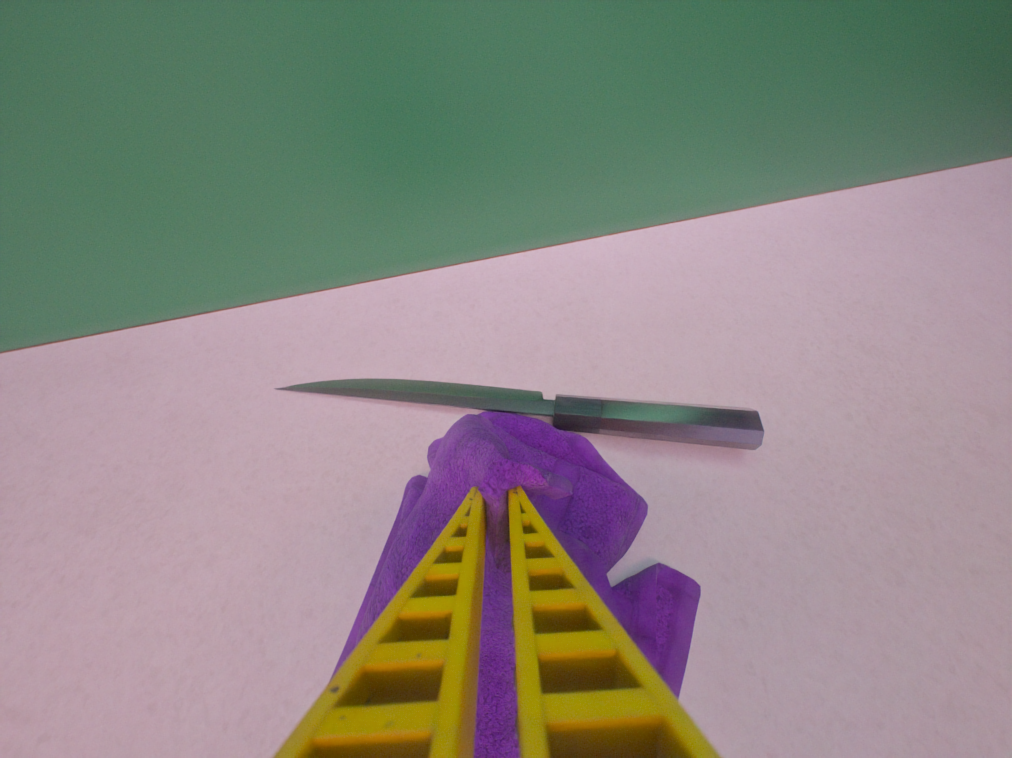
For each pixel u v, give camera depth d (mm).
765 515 220
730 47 279
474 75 247
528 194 328
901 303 324
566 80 265
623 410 239
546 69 257
